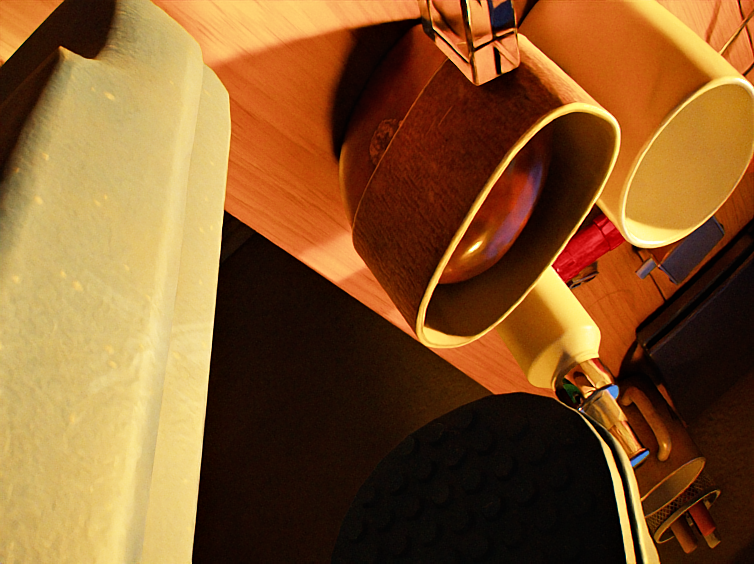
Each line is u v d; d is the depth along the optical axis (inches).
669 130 14.43
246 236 53.29
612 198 12.36
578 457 3.22
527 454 3.40
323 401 44.80
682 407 26.47
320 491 42.67
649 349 22.47
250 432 47.27
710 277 21.90
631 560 2.81
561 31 13.07
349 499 41.34
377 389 42.84
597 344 14.84
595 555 2.90
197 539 46.70
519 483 3.38
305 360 46.69
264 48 12.83
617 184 12.09
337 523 41.22
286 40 12.84
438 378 40.69
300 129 14.14
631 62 11.88
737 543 27.38
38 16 11.33
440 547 3.51
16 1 11.07
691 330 22.42
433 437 3.88
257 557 43.55
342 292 46.79
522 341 15.12
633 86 11.74
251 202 14.92
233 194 14.67
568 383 14.35
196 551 46.39
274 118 13.81
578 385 14.17
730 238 21.73
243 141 13.94
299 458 44.37
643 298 22.00
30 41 2.40
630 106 11.72
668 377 24.07
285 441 45.42
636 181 14.46
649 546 2.98
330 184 15.21
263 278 51.19
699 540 28.75
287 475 44.44
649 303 22.34
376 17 13.03
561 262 18.18
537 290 15.26
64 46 2.01
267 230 15.51
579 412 3.49
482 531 3.39
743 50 16.32
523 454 3.45
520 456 3.46
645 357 24.68
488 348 20.79
